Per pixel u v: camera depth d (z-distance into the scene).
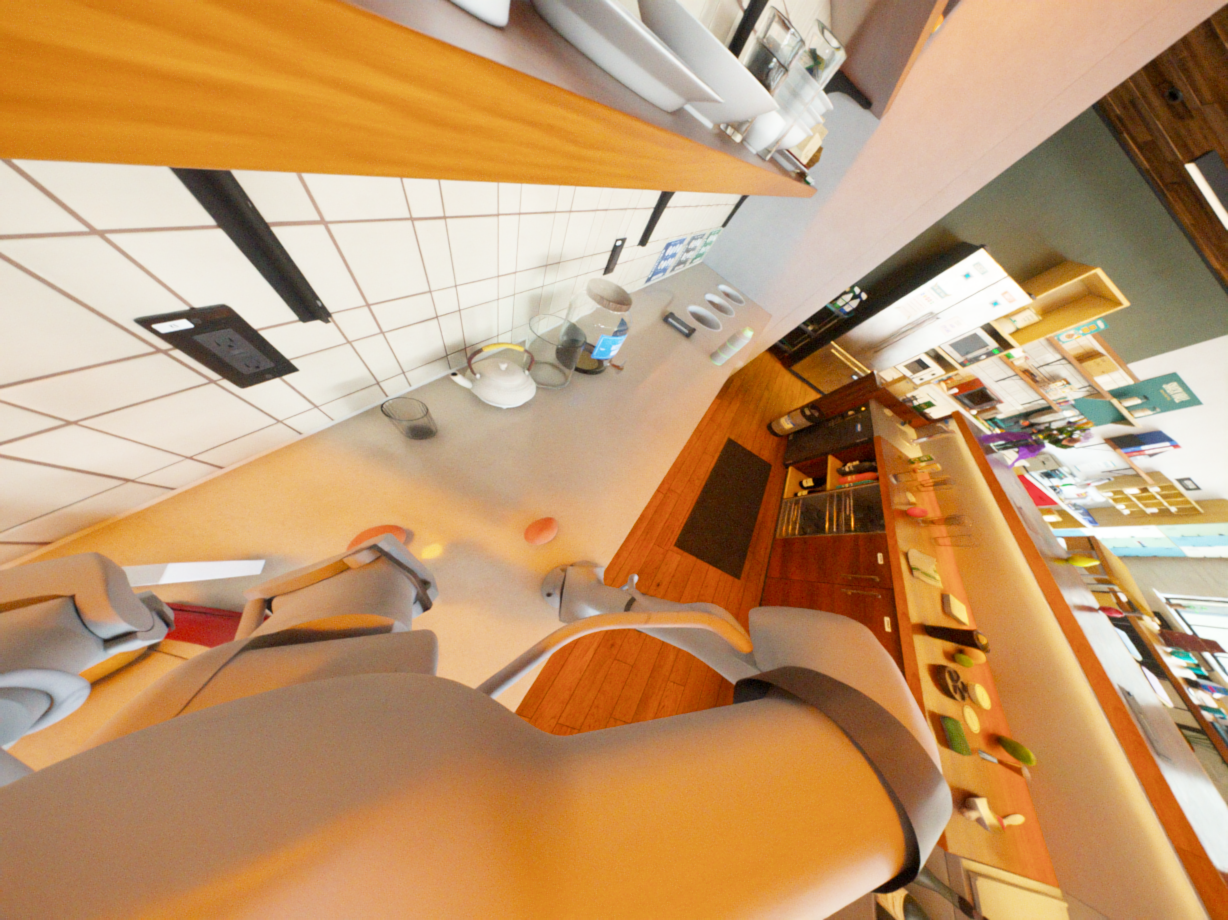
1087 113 1.877
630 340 0.981
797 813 0.058
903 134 1.103
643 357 0.968
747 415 2.719
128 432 0.284
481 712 0.061
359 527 0.426
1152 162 1.872
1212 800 0.832
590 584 0.396
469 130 0.096
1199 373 2.695
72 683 0.134
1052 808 0.850
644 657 1.286
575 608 0.388
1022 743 0.962
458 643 0.414
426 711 0.057
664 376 0.970
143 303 0.231
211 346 0.279
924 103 1.033
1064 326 2.479
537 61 0.112
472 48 0.084
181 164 0.061
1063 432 1.720
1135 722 0.851
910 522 1.441
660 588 1.479
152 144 0.057
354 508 0.434
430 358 0.540
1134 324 2.585
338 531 0.413
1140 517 3.893
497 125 0.102
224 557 0.355
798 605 1.445
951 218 2.458
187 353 0.271
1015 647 1.120
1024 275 2.580
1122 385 2.969
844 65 0.920
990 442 1.905
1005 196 2.263
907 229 1.309
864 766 0.069
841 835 0.057
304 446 0.442
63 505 0.288
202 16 0.052
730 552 1.802
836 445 2.132
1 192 0.163
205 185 0.210
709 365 1.149
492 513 0.519
